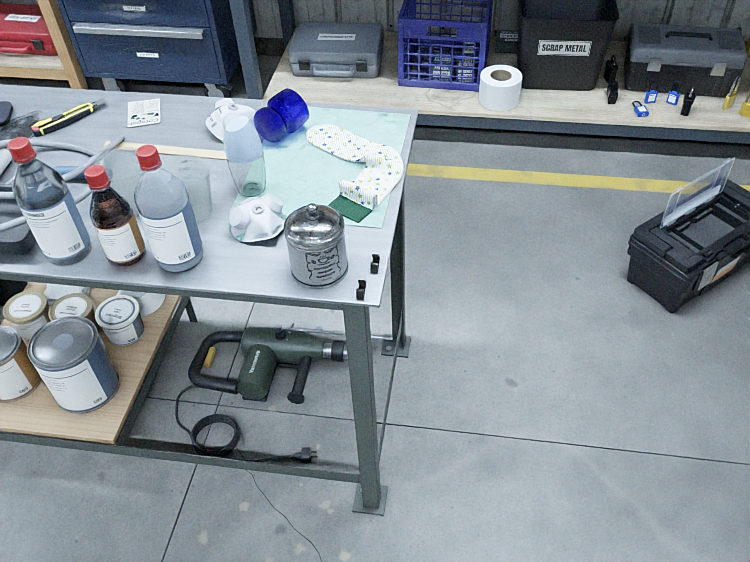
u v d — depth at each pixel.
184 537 1.809
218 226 1.395
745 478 1.870
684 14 2.976
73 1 2.812
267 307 2.323
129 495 1.892
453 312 2.283
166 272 1.314
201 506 1.864
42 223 1.249
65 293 2.124
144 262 1.334
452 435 1.982
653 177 2.703
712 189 2.276
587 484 1.872
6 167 1.543
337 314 2.293
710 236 2.253
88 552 1.791
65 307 1.994
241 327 2.269
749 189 2.639
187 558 1.773
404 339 2.169
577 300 2.301
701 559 1.732
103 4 2.802
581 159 2.791
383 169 1.480
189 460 1.810
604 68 2.929
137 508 1.866
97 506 1.874
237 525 1.826
